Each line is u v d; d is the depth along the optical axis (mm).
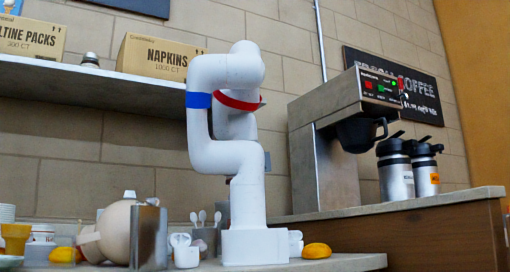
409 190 1503
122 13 1412
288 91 1753
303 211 1441
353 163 1517
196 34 1569
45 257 779
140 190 1273
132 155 1291
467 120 2516
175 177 1354
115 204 723
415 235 793
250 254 729
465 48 2576
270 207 1531
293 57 1831
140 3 1446
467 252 674
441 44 2735
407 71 2314
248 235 740
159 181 1318
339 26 2095
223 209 1208
